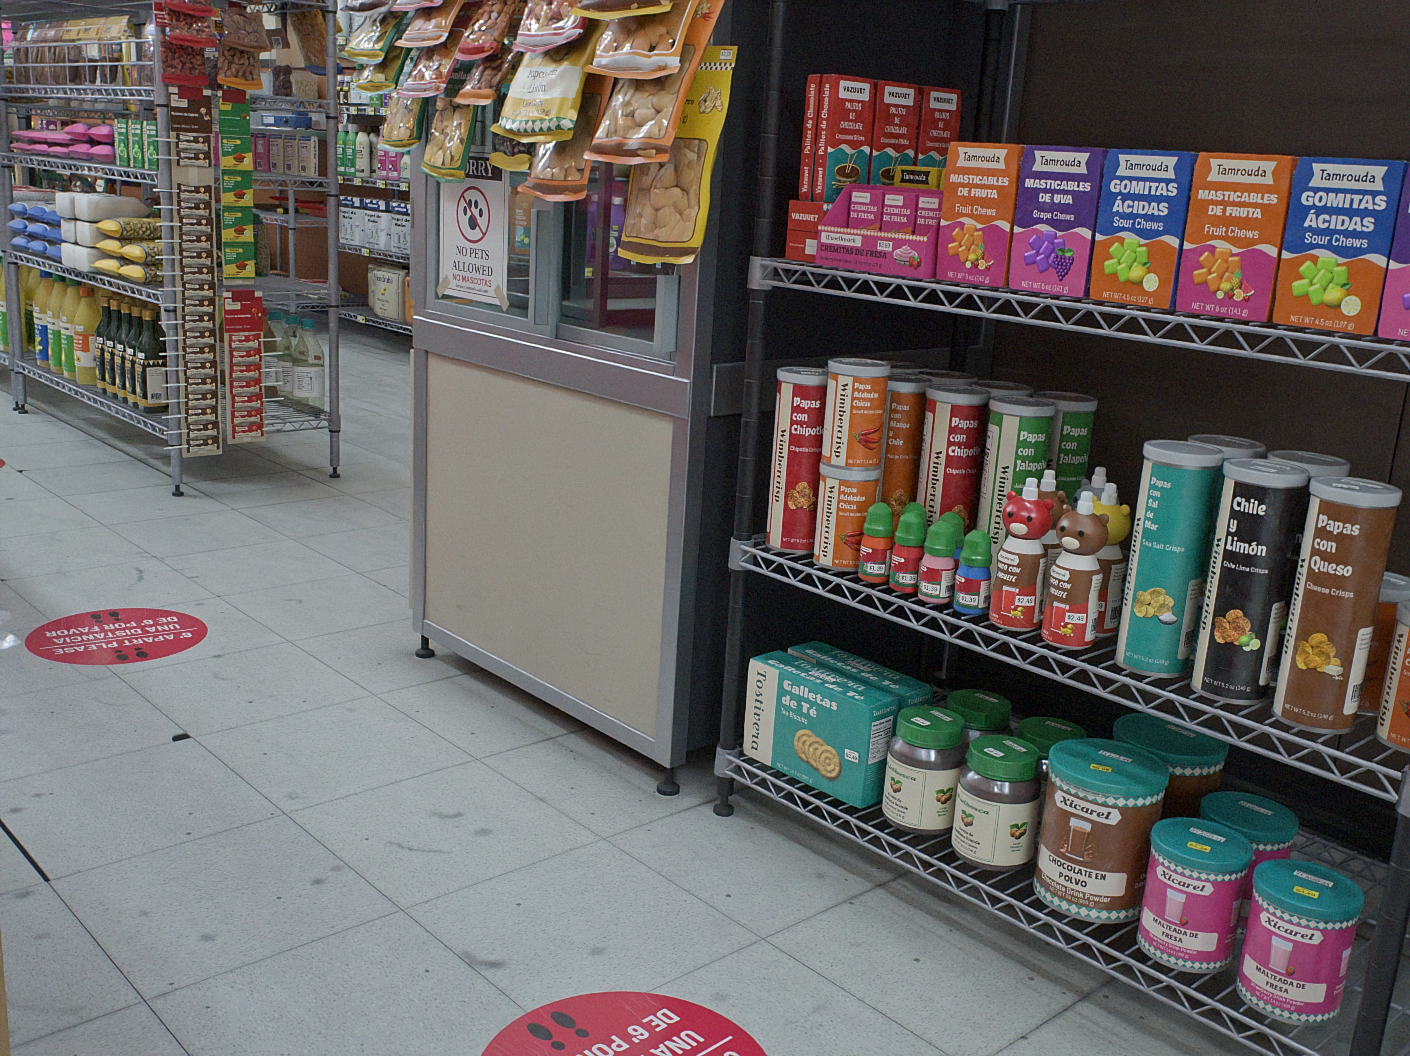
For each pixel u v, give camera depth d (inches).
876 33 75.40
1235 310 51.28
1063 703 89.22
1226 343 78.09
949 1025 58.77
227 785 76.19
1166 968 64.08
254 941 61.70
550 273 79.71
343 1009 57.29
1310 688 51.01
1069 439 65.66
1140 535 55.47
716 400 73.30
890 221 64.59
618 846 72.18
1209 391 79.22
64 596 104.67
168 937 61.60
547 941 63.13
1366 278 47.74
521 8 77.89
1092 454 85.41
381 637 100.24
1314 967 52.88
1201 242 51.93
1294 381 75.51
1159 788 58.97
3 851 67.92
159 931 62.01
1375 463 72.89
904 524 64.41
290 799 75.04
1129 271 54.28
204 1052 54.09
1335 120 72.12
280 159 142.46
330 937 62.37
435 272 88.86
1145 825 59.19
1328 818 77.15
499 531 87.45
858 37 74.55
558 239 80.04
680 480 73.48
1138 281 54.04
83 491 134.54
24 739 80.26
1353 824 76.15
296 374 142.81
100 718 83.71
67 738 80.73
